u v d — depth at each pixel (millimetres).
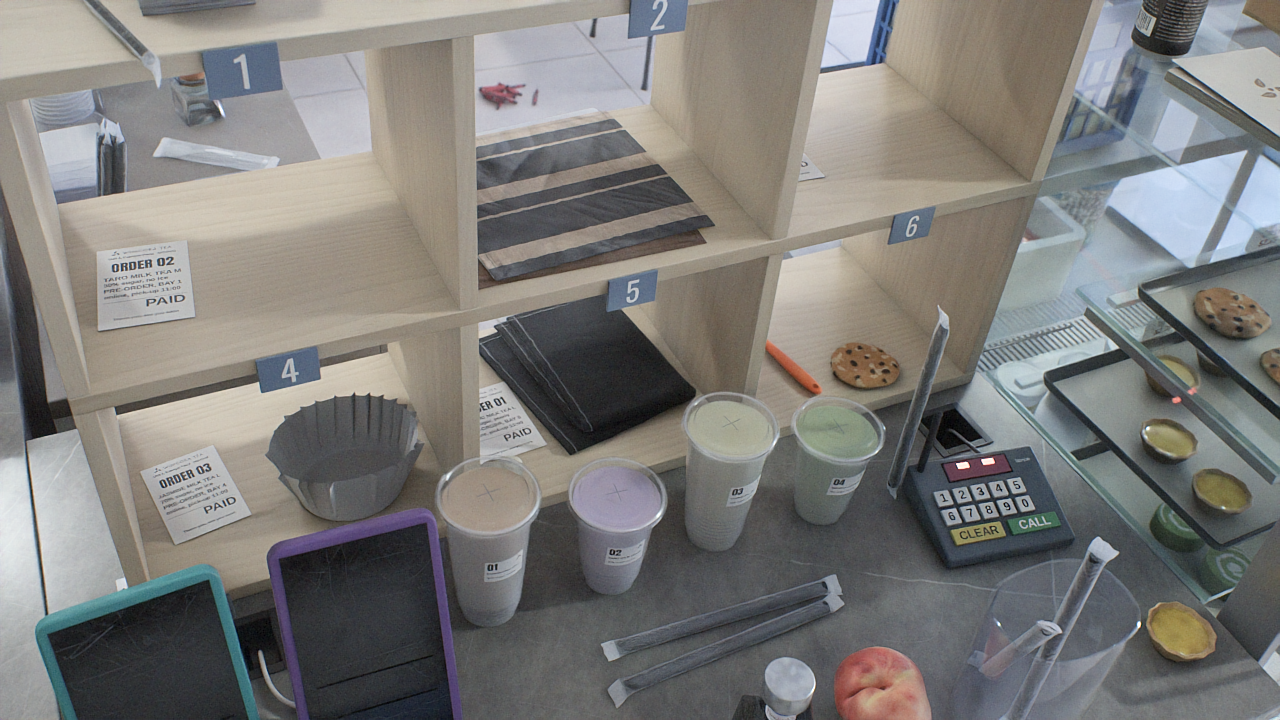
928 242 1492
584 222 1180
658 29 966
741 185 1218
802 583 1246
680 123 1313
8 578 1179
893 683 1078
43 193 966
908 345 1522
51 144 1728
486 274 1109
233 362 999
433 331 1070
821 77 1452
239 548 1205
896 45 1462
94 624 902
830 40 4234
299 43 847
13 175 819
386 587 998
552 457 1329
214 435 1319
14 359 1415
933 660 1186
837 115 1385
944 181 1293
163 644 933
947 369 1492
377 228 1155
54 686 903
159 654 934
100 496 1028
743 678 1154
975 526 1286
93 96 1888
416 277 1102
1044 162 1292
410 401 1381
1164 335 1603
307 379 1038
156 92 1909
